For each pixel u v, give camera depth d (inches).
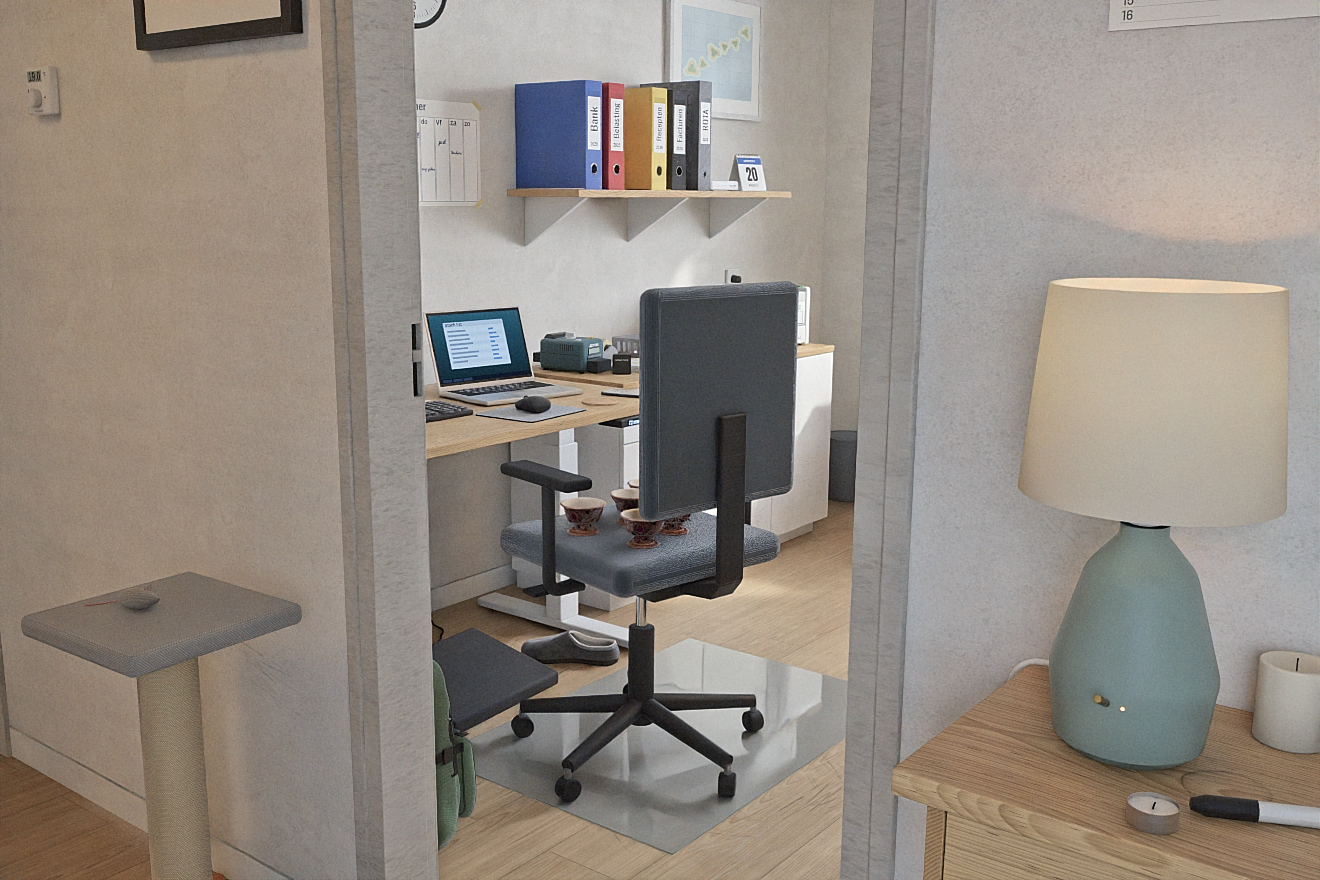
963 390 51.13
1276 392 37.78
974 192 49.60
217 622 73.80
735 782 105.08
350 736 80.58
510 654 130.96
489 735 117.34
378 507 75.76
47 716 106.96
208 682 90.20
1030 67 47.51
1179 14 43.84
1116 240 46.51
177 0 79.14
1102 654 40.64
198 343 84.57
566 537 107.53
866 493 54.26
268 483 82.00
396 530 77.13
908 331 51.64
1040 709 45.95
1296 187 42.59
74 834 98.84
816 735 117.80
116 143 87.12
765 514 173.68
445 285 147.12
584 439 150.13
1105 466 38.08
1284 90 42.38
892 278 51.99
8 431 103.56
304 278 76.49
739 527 101.81
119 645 69.98
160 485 90.24
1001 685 52.04
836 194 211.56
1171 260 45.42
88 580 98.94
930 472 52.59
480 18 146.30
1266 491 37.85
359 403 74.54
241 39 76.17
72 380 95.79
